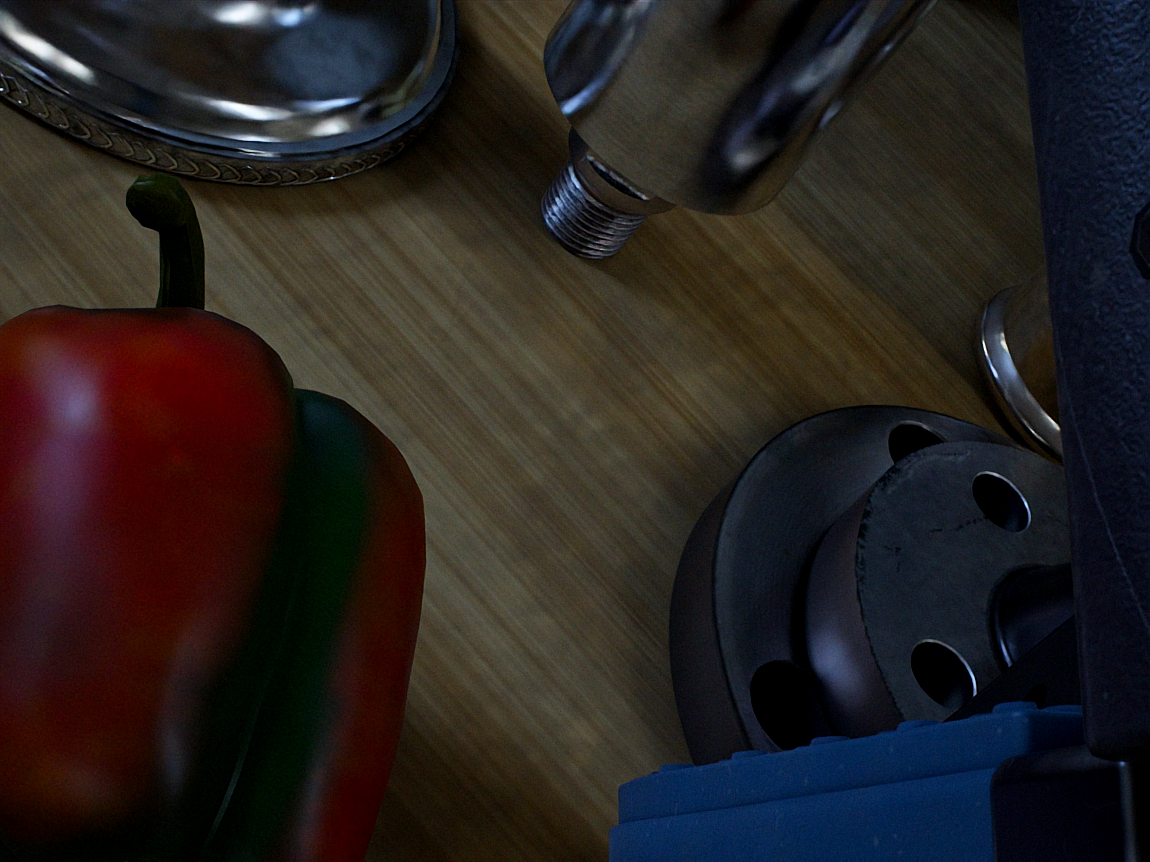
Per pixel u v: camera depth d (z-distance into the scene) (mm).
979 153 553
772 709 379
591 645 370
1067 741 117
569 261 435
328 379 378
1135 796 106
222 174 392
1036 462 413
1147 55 104
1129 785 106
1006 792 113
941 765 120
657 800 143
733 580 375
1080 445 105
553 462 395
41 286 357
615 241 435
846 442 417
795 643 373
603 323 428
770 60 372
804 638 375
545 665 362
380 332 393
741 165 393
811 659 368
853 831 124
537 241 433
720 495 399
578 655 367
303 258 394
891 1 364
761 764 134
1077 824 108
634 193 419
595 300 431
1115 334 104
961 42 588
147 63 383
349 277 398
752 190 401
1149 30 105
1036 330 474
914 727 125
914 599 367
